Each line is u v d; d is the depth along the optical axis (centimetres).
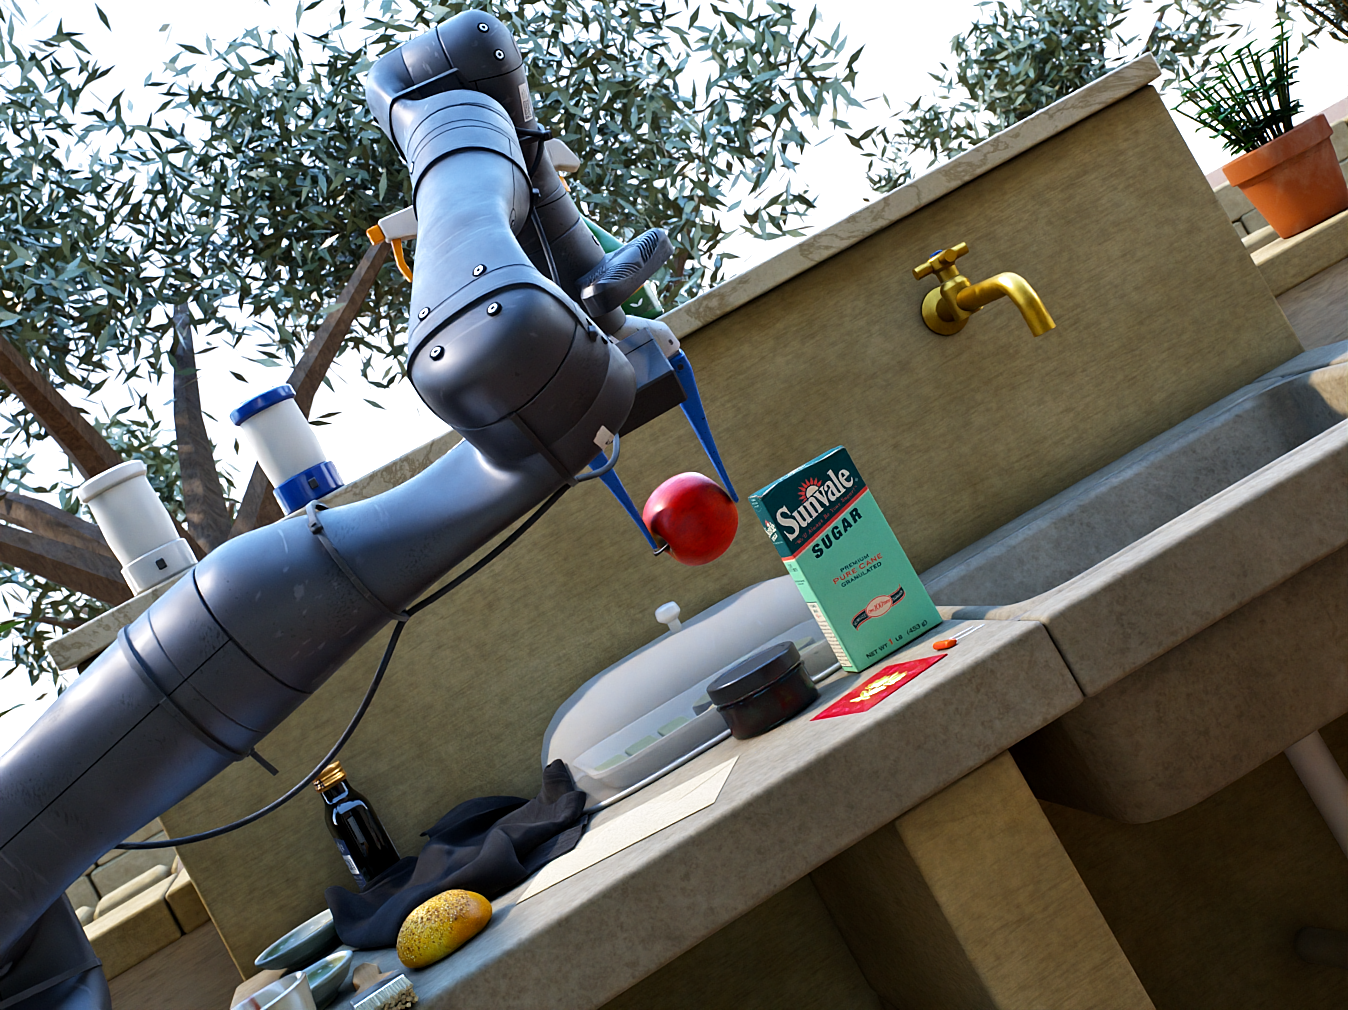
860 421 187.9
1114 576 135.0
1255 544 137.0
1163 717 141.0
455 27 113.8
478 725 177.5
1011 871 134.0
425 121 107.4
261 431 175.5
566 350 89.2
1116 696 140.5
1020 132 191.9
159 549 172.2
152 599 171.1
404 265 181.7
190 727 90.2
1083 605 134.1
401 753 176.0
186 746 90.9
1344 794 165.6
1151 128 197.3
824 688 152.7
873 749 130.1
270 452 175.5
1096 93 193.9
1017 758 160.9
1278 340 197.1
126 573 172.8
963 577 177.0
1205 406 194.8
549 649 179.6
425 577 92.5
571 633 180.1
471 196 98.2
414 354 90.2
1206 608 135.8
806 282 188.6
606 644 180.6
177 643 90.4
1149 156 196.9
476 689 177.9
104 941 174.3
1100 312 194.0
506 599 179.4
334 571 91.2
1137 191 196.2
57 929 98.6
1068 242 194.2
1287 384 183.4
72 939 98.7
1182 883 188.4
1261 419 184.2
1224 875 189.3
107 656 92.5
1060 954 134.0
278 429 175.5
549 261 113.1
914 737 130.8
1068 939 134.2
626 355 111.0
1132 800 142.7
